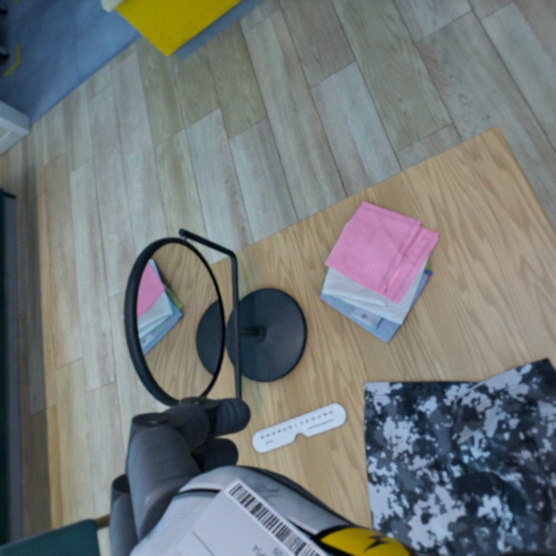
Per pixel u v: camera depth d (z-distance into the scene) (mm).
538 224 537
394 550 65
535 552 60
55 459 1936
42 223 2383
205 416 147
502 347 527
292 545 66
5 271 2353
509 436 474
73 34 2660
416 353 574
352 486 577
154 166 2037
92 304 2039
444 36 1466
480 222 570
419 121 1445
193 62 2061
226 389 704
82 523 933
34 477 1977
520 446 471
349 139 1559
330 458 599
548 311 512
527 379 506
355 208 662
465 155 598
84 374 1963
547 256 525
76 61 2577
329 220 679
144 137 2118
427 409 550
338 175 1549
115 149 2209
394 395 574
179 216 1887
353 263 625
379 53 1576
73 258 2184
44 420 2027
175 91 2079
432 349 565
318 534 68
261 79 1827
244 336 688
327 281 633
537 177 1235
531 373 505
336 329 635
